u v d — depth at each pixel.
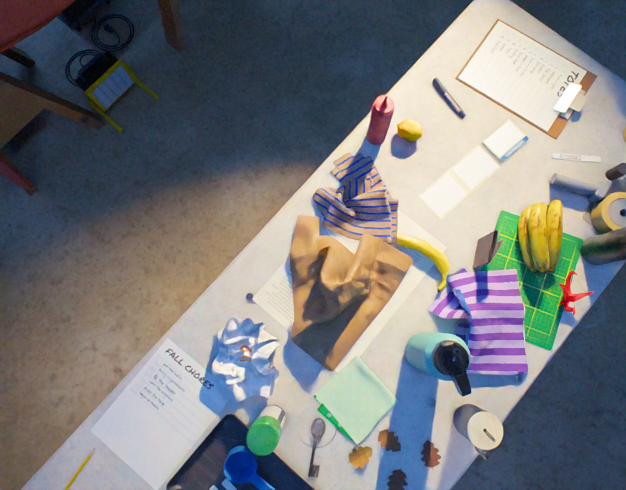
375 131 1.097
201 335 1.086
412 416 1.043
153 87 2.030
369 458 1.027
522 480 1.691
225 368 1.039
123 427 1.046
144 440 1.040
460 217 1.135
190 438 1.039
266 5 2.105
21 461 1.726
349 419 1.039
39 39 2.085
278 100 2.010
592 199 1.119
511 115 1.188
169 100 2.016
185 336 1.086
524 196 1.144
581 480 1.689
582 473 1.693
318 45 2.061
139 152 1.969
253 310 1.096
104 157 1.967
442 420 1.041
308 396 1.055
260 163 1.952
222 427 1.041
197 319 1.093
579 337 1.792
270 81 2.028
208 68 2.045
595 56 2.033
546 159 1.162
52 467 1.031
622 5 2.082
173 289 1.849
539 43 1.225
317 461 1.027
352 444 1.033
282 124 1.987
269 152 1.962
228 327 1.038
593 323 1.802
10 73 2.052
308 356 1.073
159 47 2.069
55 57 2.065
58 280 1.862
